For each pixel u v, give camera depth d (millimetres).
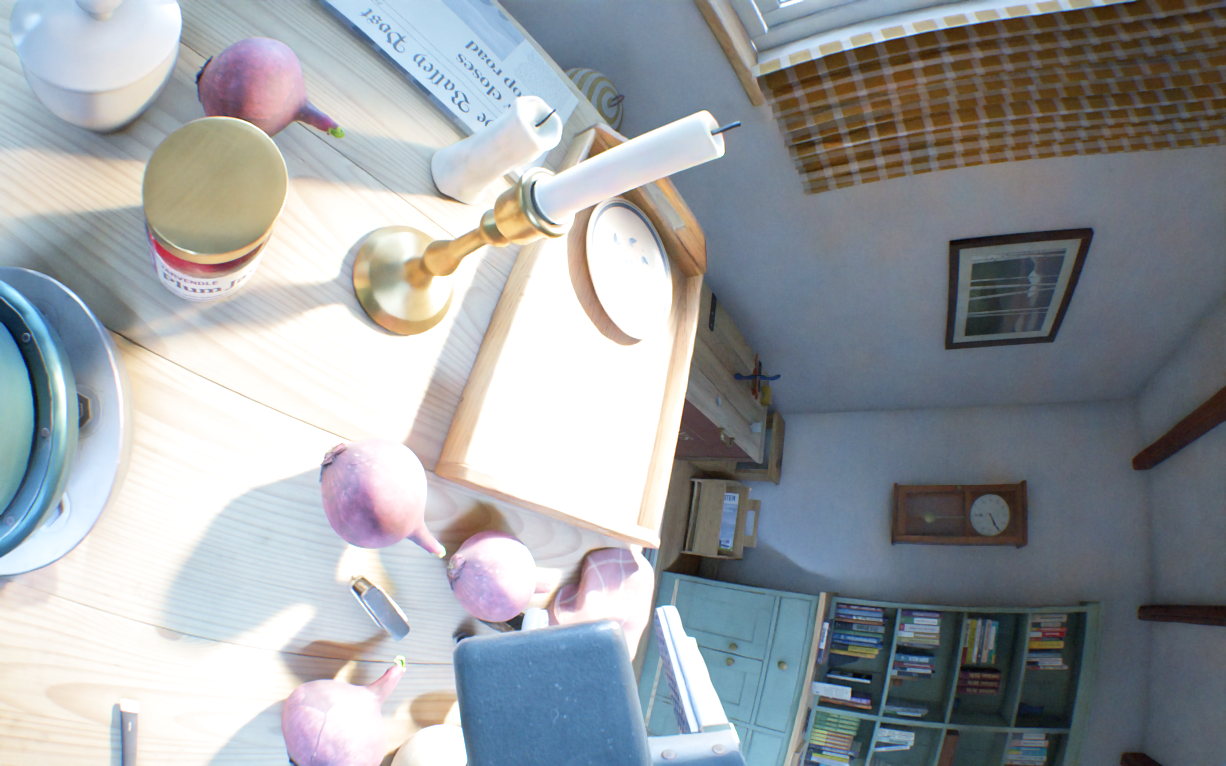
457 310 352
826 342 1627
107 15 74
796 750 1326
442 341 340
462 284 356
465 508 349
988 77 462
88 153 118
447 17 320
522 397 396
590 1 648
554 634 51
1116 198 548
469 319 361
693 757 98
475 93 353
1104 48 278
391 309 291
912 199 889
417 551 310
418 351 322
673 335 627
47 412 77
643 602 490
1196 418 627
